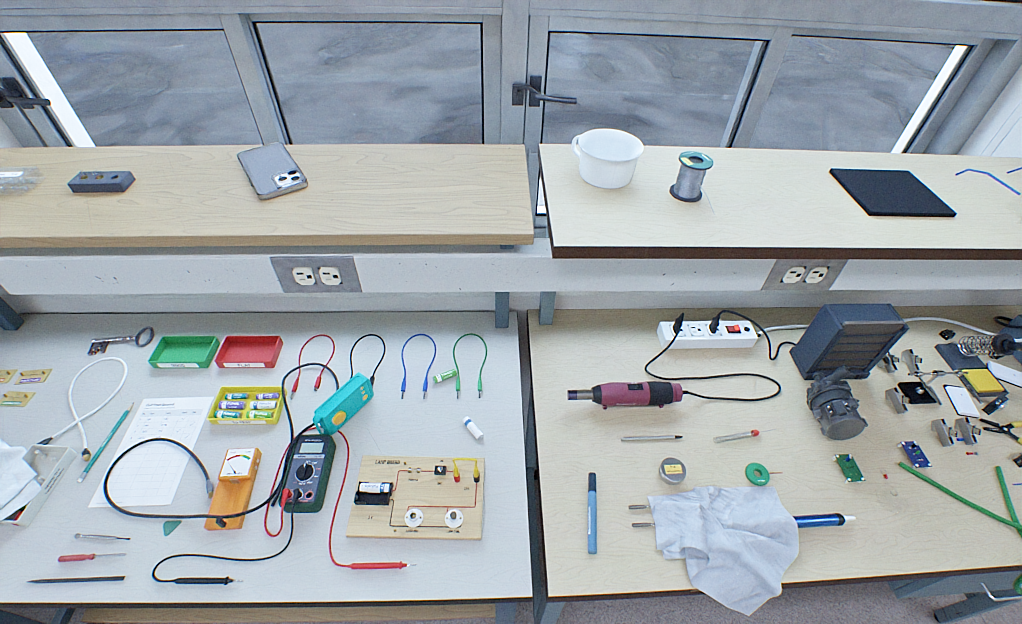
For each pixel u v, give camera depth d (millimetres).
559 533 784
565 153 816
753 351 1068
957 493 844
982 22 830
